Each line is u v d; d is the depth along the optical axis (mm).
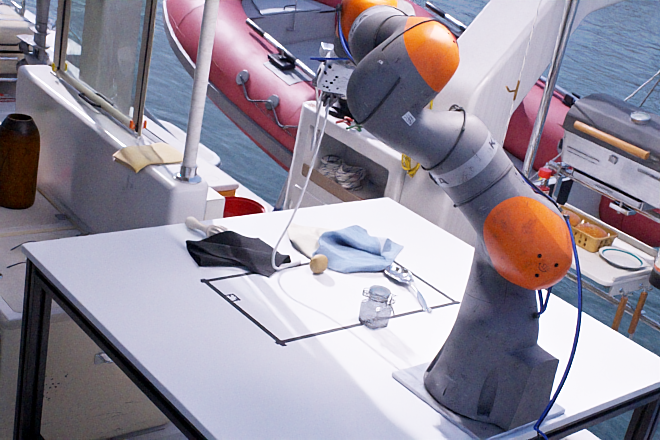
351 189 3665
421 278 2598
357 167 3695
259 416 1877
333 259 2555
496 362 1976
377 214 2957
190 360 2010
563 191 4391
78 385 2762
